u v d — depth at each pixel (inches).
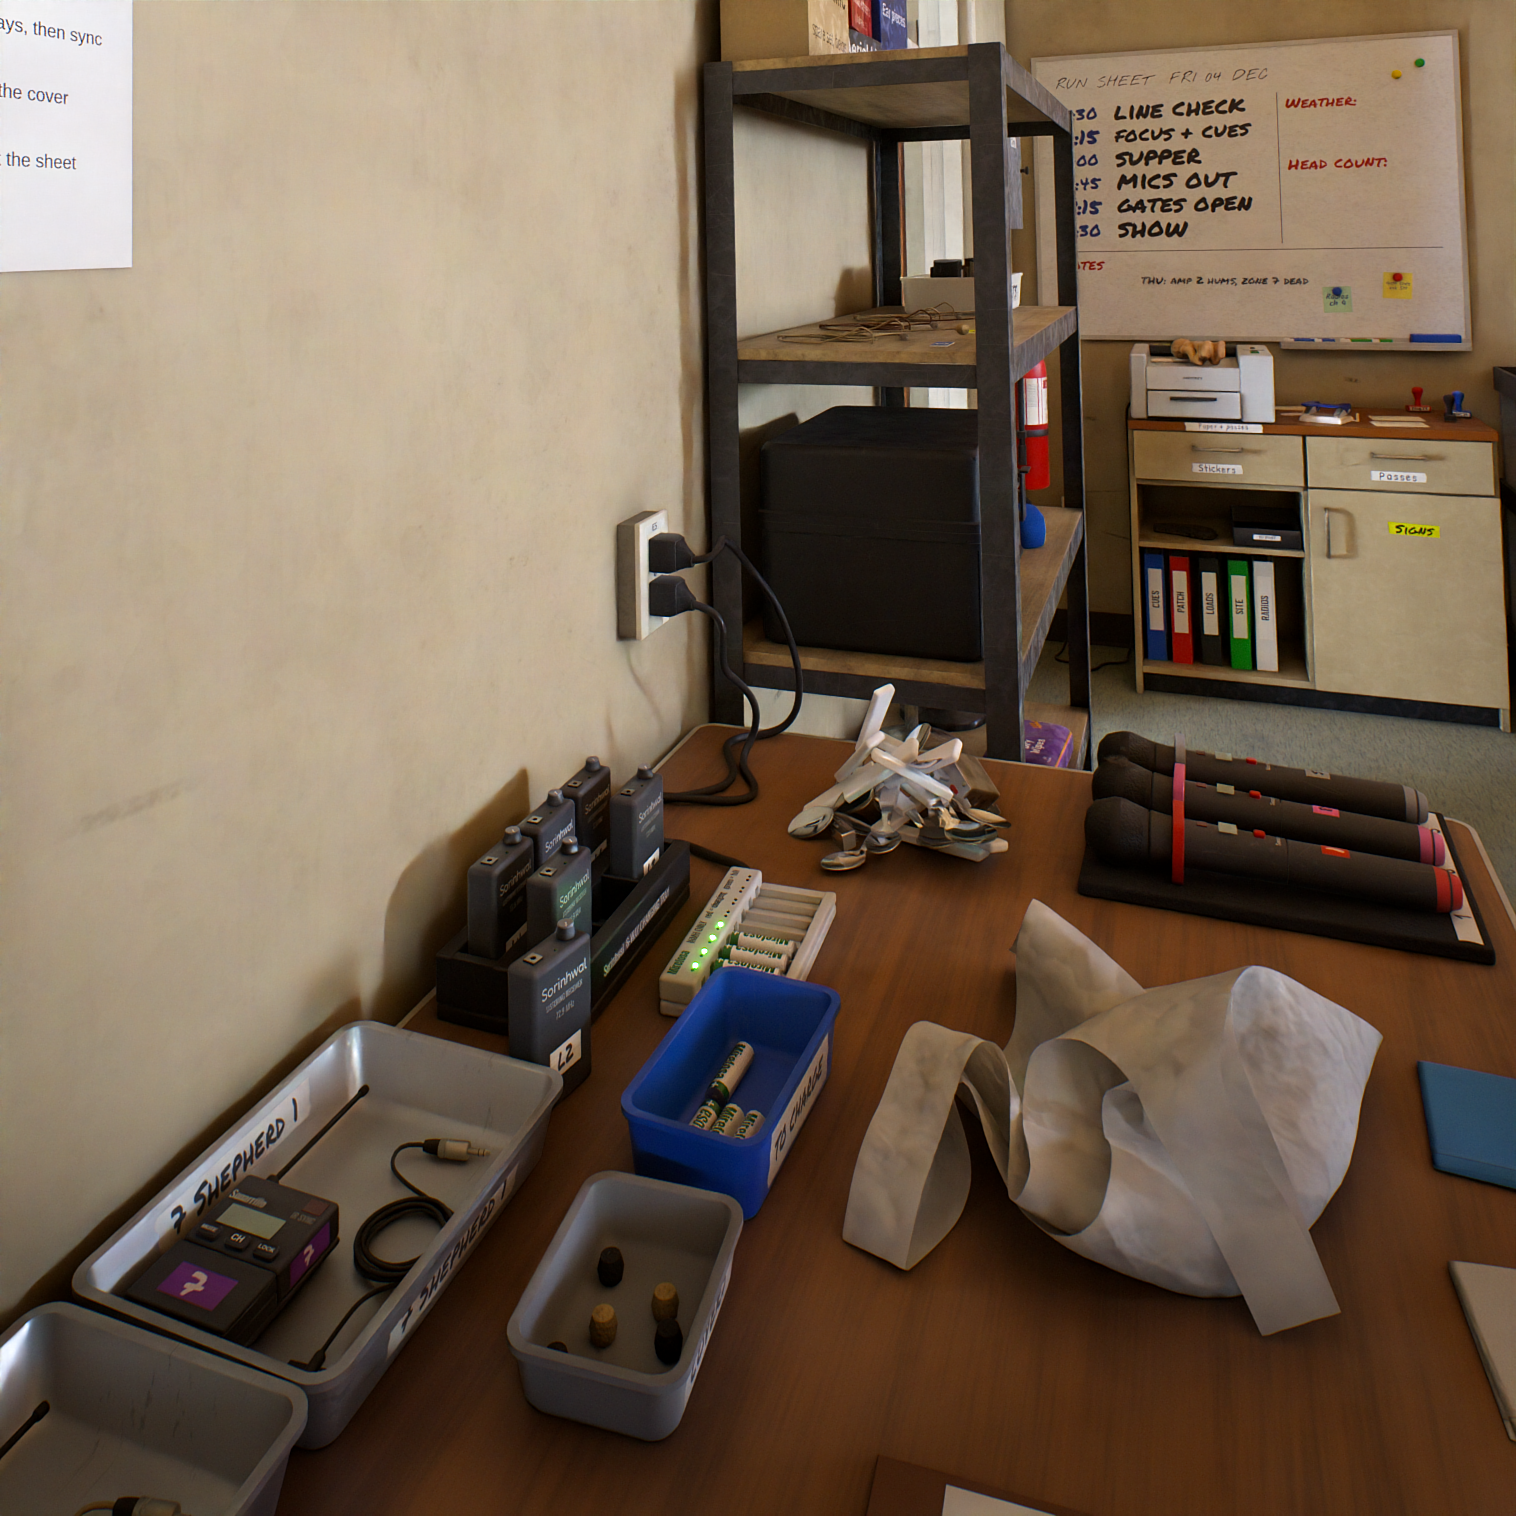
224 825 29.01
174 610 27.81
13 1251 23.62
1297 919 38.05
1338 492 128.89
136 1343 22.55
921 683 53.73
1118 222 152.38
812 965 36.81
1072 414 85.01
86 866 25.43
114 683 26.22
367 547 34.30
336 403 33.27
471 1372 23.76
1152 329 150.56
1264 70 147.12
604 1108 30.91
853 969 36.57
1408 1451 21.89
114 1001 25.96
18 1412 22.53
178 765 27.78
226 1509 19.53
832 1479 21.58
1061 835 44.44
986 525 52.87
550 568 43.84
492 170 41.08
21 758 24.12
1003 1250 26.37
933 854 43.25
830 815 44.78
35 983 24.24
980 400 53.14
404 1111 30.61
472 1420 22.79
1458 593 124.77
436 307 37.79
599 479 47.63
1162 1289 25.33
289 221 31.77
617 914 36.46
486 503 40.07
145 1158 26.57
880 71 55.30
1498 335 138.16
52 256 25.08
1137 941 37.73
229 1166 27.49
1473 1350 23.83
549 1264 24.56
